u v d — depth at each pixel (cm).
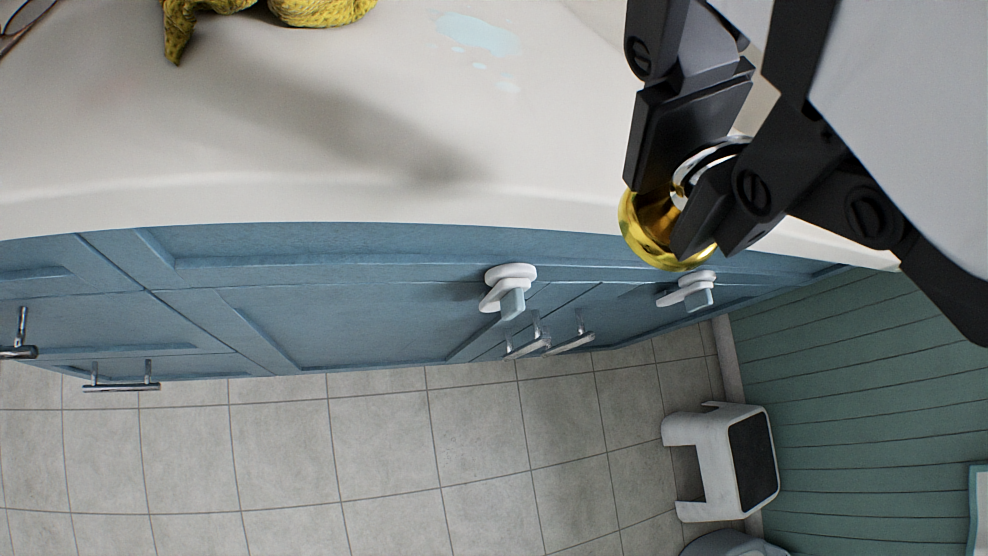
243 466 65.2
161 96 8.9
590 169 17.7
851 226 5.3
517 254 31.2
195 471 59.2
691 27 6.8
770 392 120.4
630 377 119.0
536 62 18.0
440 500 84.8
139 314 23.0
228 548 58.4
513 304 30.8
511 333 55.0
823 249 30.4
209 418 63.7
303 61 12.1
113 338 28.2
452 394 92.8
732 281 48.6
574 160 17.4
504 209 16.8
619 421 113.4
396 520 78.7
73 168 6.8
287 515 67.3
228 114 10.3
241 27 10.8
